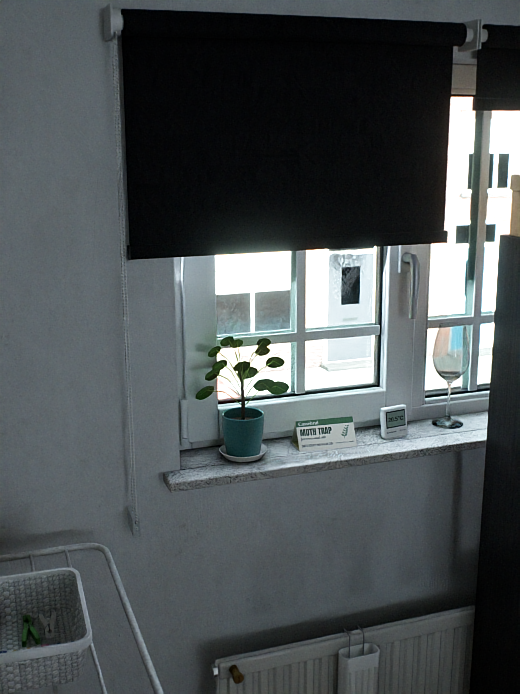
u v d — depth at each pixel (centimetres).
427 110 163.6
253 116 152.7
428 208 168.8
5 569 159.0
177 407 163.0
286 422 181.1
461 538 192.8
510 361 163.6
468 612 184.8
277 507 175.2
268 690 172.4
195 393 172.8
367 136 160.8
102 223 150.5
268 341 168.0
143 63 144.2
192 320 169.1
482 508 177.2
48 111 143.2
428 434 184.4
